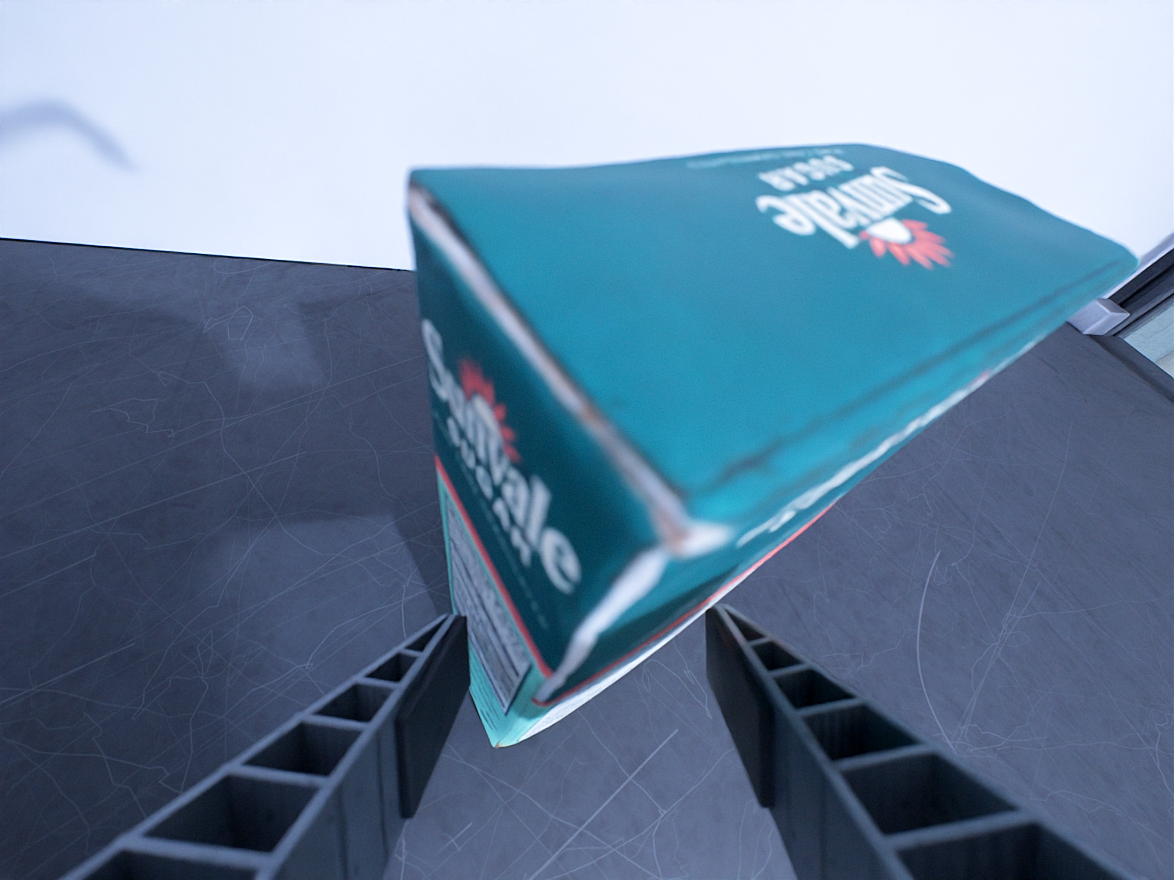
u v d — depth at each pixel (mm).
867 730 63
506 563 51
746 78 252
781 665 79
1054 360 417
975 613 231
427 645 84
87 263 253
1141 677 228
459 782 149
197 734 144
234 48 207
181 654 155
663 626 71
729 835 155
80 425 196
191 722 145
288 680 157
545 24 219
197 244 270
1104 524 293
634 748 165
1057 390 385
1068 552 271
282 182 252
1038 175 336
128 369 218
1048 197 353
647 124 261
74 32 195
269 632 164
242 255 280
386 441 222
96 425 198
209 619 163
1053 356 422
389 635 171
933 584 237
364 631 170
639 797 157
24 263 244
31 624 152
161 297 249
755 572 219
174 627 159
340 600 175
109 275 251
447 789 148
